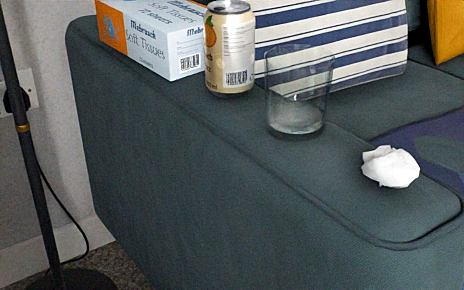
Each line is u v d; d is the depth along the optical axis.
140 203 0.955
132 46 0.827
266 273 0.652
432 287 0.516
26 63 1.084
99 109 0.987
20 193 1.196
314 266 0.563
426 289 0.510
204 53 0.708
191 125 0.715
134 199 0.976
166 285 0.977
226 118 0.682
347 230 0.517
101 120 0.997
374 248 0.494
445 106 1.020
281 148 0.609
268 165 0.602
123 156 0.955
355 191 0.540
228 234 0.704
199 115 0.706
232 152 0.649
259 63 0.917
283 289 0.630
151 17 0.791
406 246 0.487
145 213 0.949
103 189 1.126
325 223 0.536
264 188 0.603
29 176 1.001
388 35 1.027
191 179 0.748
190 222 0.795
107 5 0.850
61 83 1.144
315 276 0.567
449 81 1.104
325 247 0.537
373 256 0.494
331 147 0.605
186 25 0.759
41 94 1.129
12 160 1.153
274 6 0.895
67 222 1.299
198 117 0.702
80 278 1.251
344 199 0.535
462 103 1.031
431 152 0.868
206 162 0.696
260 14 0.896
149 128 0.819
